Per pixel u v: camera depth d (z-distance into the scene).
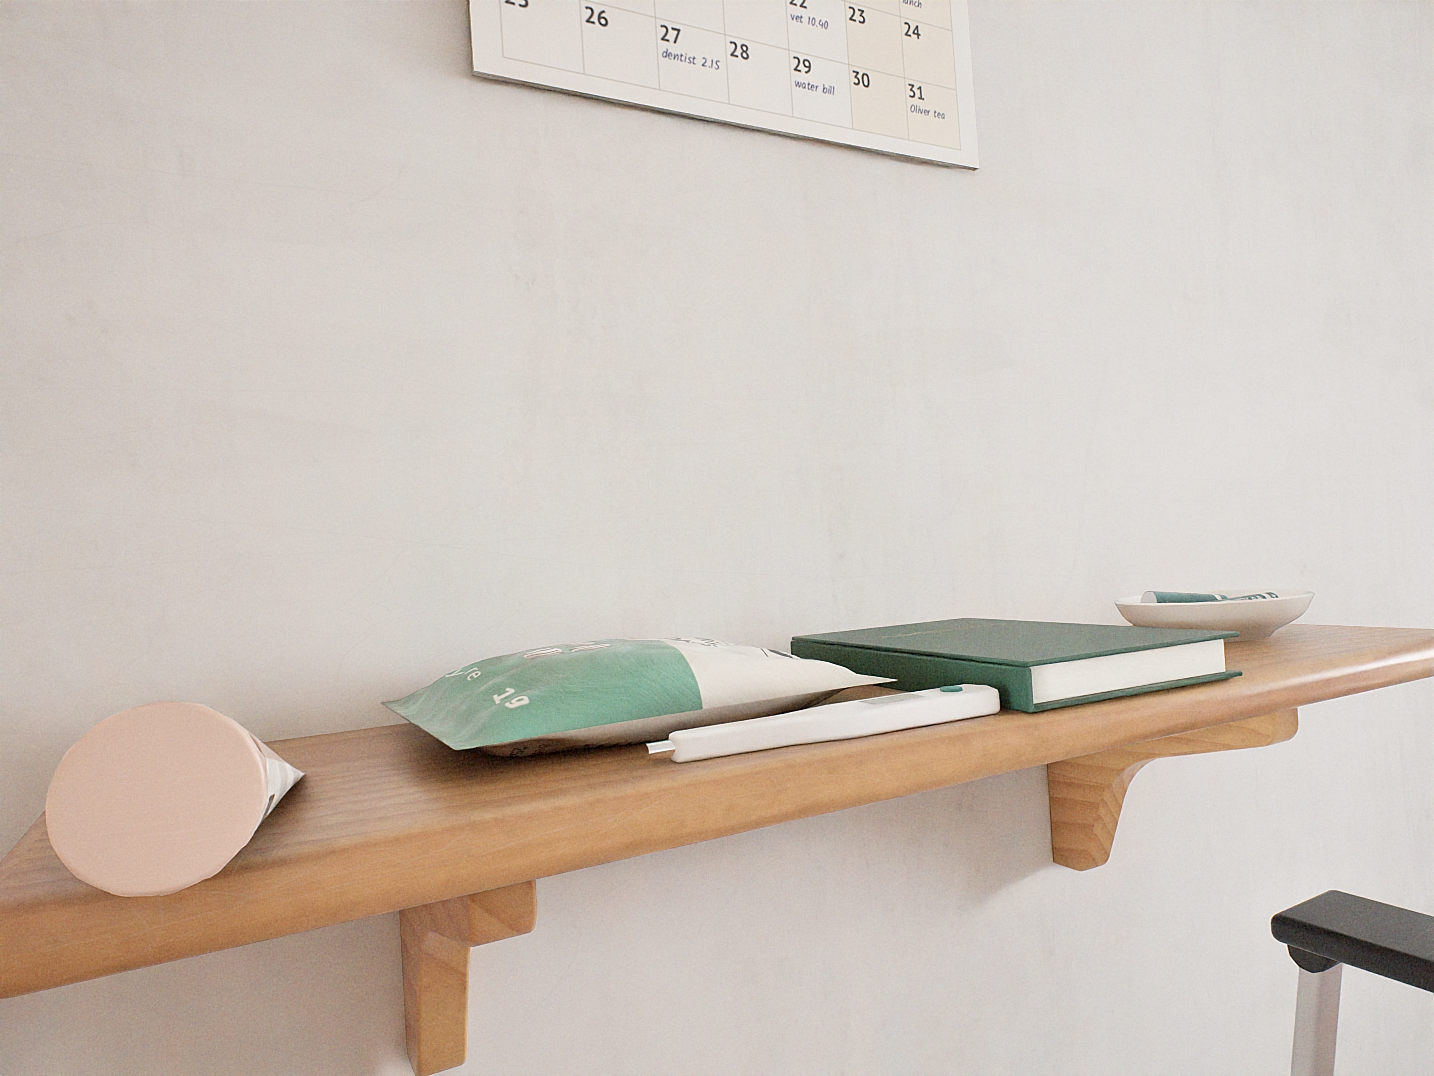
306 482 0.375
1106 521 0.599
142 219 0.352
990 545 0.550
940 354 0.538
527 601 0.416
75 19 0.345
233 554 0.362
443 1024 0.359
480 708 0.298
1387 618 0.752
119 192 0.349
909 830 0.512
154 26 0.357
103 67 0.348
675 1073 0.440
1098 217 0.608
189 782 0.161
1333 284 0.736
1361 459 0.744
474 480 0.407
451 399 0.404
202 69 0.364
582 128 0.439
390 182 0.396
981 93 0.563
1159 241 0.636
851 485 0.504
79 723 0.336
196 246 0.360
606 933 0.427
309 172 0.381
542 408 0.423
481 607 0.406
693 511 0.458
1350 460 0.736
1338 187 0.745
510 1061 0.404
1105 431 0.602
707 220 0.468
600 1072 0.423
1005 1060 0.538
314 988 0.368
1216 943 0.633
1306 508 0.705
